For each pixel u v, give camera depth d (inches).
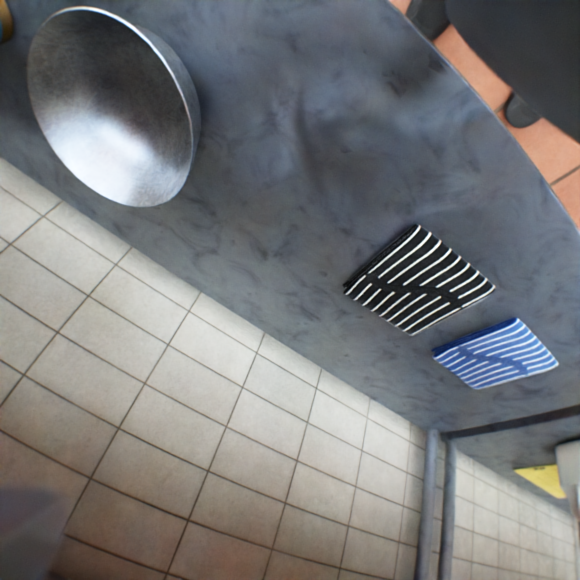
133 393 23.61
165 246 26.46
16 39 15.27
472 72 18.82
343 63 13.23
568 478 29.66
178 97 16.29
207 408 26.44
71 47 13.06
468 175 15.33
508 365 24.73
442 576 29.36
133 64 15.32
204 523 22.19
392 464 35.10
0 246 21.93
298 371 33.48
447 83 12.57
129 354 24.70
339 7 11.54
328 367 33.72
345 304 25.52
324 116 15.33
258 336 32.57
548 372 24.47
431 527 30.94
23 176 25.12
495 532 40.31
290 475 27.84
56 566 15.92
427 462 35.81
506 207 15.87
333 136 15.98
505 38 2.17
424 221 18.11
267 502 25.58
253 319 30.90
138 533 19.52
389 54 12.42
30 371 20.06
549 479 41.84
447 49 18.30
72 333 22.81
